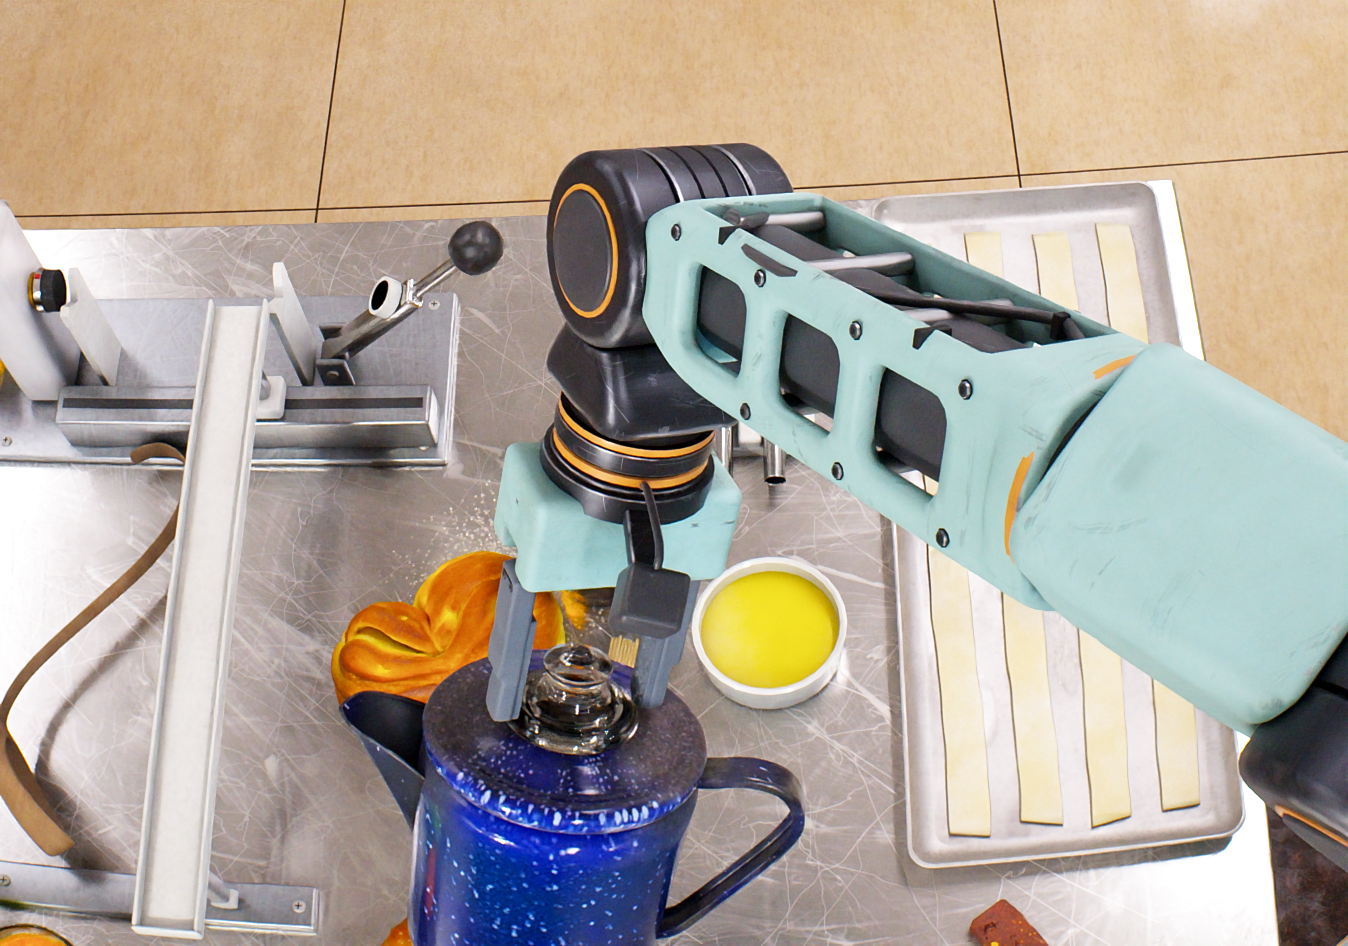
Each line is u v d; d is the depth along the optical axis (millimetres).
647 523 715
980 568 507
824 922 1033
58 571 1237
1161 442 467
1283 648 420
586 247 694
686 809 786
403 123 2564
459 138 2539
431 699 808
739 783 793
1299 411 2133
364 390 1265
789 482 1239
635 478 719
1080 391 488
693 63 2584
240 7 2734
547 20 2660
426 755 795
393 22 2685
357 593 1213
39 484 1285
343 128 2569
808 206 677
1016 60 2531
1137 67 2502
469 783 755
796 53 2578
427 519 1246
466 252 1187
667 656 789
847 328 564
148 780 1000
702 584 1196
